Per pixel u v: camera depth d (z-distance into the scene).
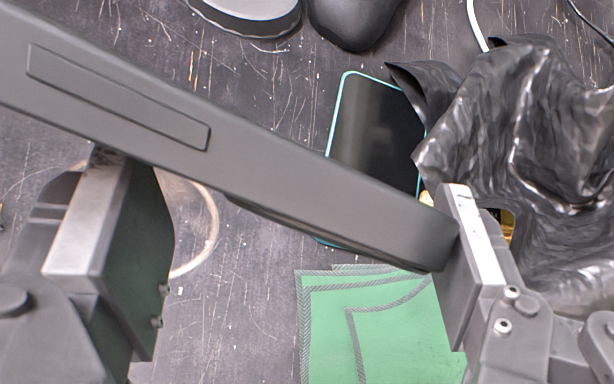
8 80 0.051
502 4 0.434
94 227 0.067
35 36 0.050
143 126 0.058
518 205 0.323
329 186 0.069
